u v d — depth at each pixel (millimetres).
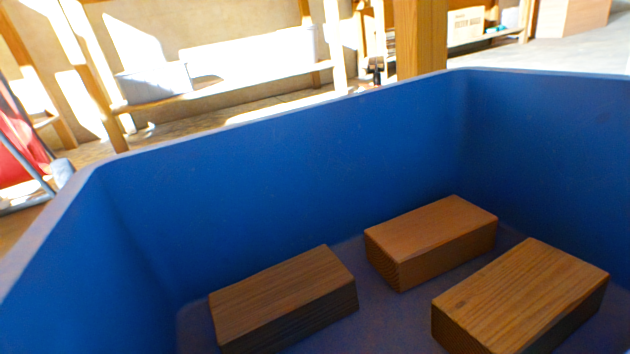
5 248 986
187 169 281
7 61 1849
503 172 341
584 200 273
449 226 308
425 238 298
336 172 341
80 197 205
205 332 296
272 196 323
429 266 296
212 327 300
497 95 320
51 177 1571
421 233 306
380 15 2184
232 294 275
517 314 214
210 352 276
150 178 272
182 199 289
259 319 246
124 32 2005
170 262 307
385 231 318
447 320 225
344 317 285
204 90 1855
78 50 1505
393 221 331
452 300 232
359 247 368
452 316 221
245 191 310
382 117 338
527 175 316
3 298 117
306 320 262
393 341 257
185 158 277
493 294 231
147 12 2011
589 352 225
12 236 1053
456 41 2586
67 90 2005
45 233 158
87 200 213
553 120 276
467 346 215
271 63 2411
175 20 2082
